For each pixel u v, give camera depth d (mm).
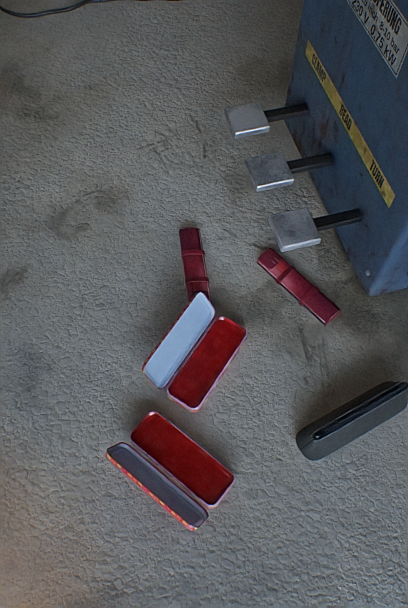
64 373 1069
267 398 1052
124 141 1359
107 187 1289
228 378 1070
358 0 895
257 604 888
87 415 1031
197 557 919
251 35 1559
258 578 906
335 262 1201
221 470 971
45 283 1164
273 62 1506
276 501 964
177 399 1021
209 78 1472
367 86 932
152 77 1470
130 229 1234
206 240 1223
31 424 1021
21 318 1124
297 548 928
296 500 965
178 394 1036
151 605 885
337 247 1220
